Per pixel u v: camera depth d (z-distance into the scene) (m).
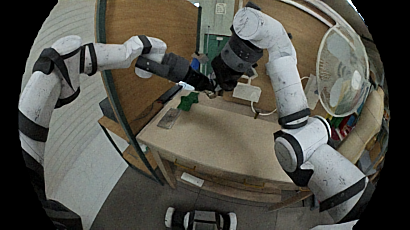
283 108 0.191
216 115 0.665
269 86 0.642
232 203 0.943
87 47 0.122
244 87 0.659
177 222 0.632
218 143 0.511
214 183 0.964
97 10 0.149
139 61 0.250
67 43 0.060
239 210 0.877
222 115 0.669
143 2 0.325
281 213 0.768
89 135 1.263
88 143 1.241
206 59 0.337
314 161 0.128
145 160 0.709
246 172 0.401
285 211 0.775
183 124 0.592
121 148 1.334
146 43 0.225
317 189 0.101
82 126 1.111
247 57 0.223
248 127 0.602
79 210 0.425
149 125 0.569
